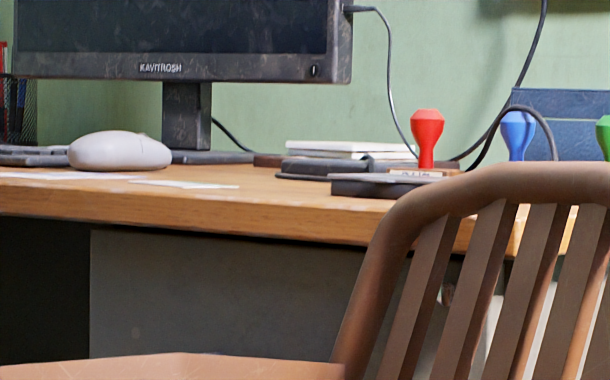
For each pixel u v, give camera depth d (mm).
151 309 1420
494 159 2035
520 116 1463
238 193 1375
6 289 2444
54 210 1436
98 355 1460
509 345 1090
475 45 2034
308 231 1286
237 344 1371
